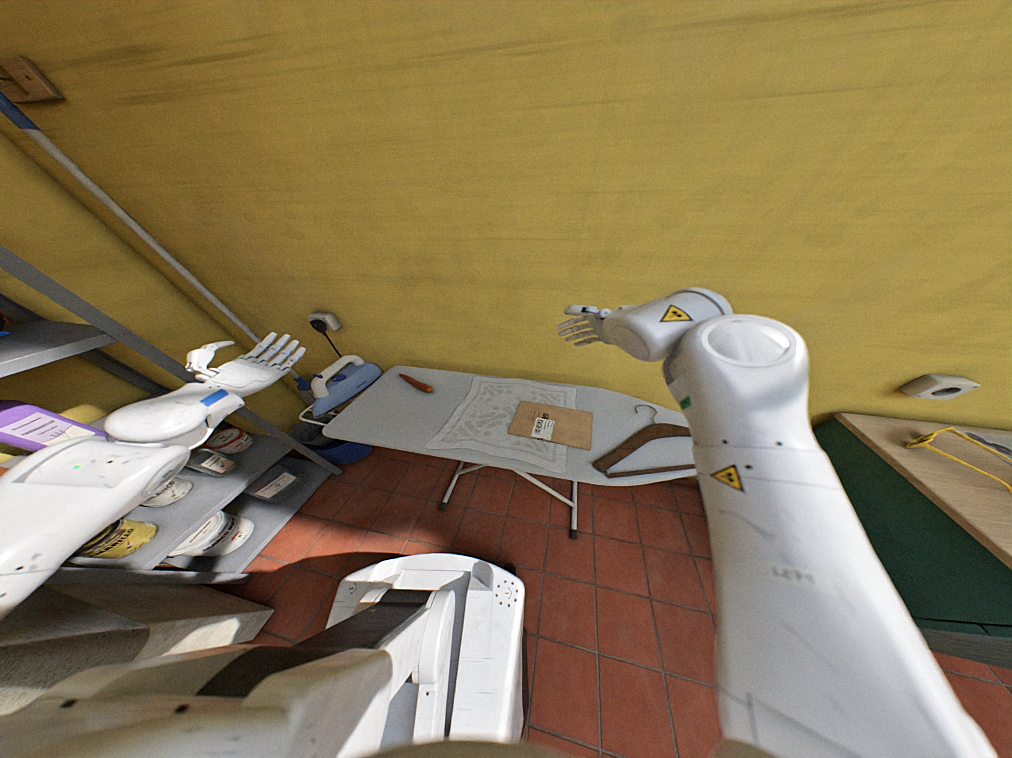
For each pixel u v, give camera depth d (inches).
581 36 13.23
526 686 28.53
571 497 49.58
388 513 47.52
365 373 32.84
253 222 25.39
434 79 15.44
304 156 20.01
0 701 16.00
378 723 10.51
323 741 7.45
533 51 13.90
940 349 21.70
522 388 31.84
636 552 41.74
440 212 21.20
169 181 23.83
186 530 31.31
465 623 26.07
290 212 23.81
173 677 8.61
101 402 31.37
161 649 24.94
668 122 14.91
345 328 35.25
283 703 6.82
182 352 37.45
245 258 29.17
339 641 13.68
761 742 4.97
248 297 34.28
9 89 20.00
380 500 49.61
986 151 13.48
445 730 22.29
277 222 24.87
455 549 42.47
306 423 55.10
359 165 19.74
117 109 20.08
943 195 14.97
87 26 16.70
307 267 28.39
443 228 22.16
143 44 16.83
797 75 12.85
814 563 5.66
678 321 9.91
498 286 25.46
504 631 25.55
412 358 37.50
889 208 15.82
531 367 33.82
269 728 6.22
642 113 14.84
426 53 14.71
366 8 13.90
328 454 51.27
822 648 5.04
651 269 21.36
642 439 24.31
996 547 17.64
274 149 20.05
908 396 25.84
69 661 18.39
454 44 14.26
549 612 35.83
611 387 33.72
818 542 5.83
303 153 19.86
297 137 19.13
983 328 19.85
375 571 29.99
